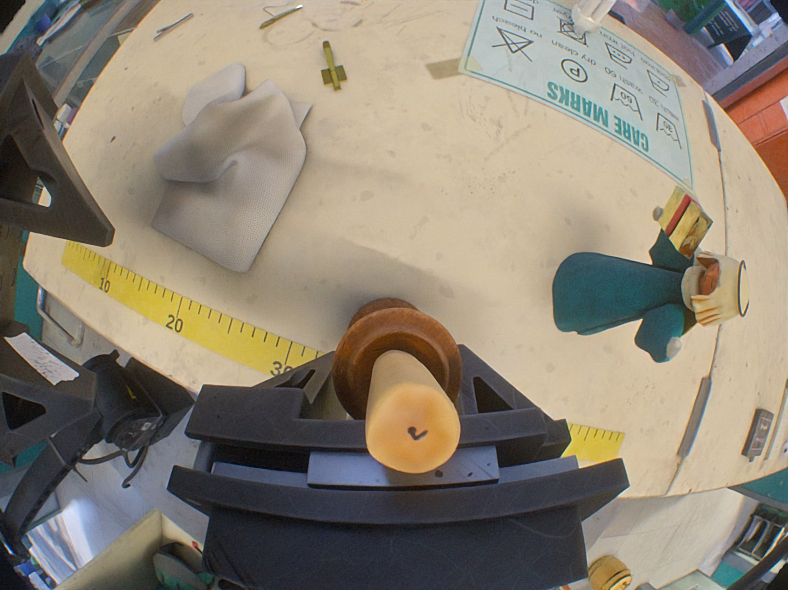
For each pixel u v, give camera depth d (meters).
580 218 0.253
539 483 0.055
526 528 0.051
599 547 1.112
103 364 0.257
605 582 0.913
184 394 0.399
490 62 0.259
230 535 0.052
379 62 0.254
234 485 0.059
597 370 0.246
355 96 0.251
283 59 0.251
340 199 0.245
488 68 0.258
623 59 0.272
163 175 0.227
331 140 0.248
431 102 0.254
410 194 0.248
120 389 0.258
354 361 0.098
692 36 1.431
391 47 0.256
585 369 0.246
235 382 0.233
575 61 0.265
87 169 0.236
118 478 1.029
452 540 0.052
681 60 1.353
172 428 0.390
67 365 0.059
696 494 1.152
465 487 0.057
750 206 0.275
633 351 0.249
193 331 0.233
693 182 0.265
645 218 0.258
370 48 0.255
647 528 1.127
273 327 0.237
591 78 0.265
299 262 0.241
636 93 0.268
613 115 0.262
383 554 0.050
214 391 0.080
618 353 0.248
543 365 0.244
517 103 0.258
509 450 0.068
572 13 0.247
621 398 0.246
